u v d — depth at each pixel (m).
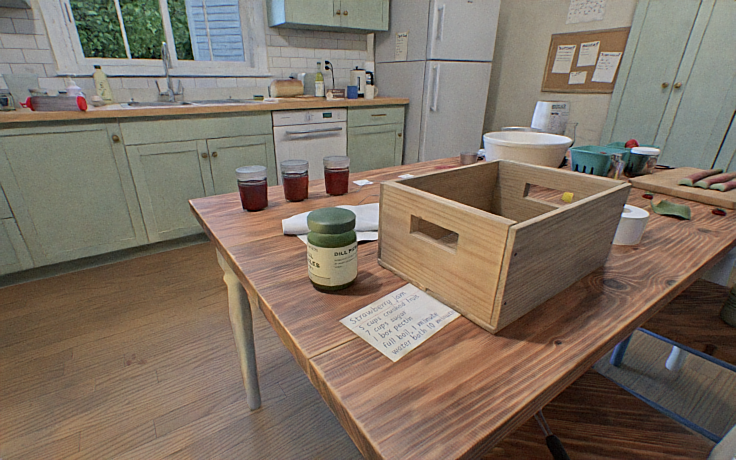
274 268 0.618
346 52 3.130
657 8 2.172
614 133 2.502
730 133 2.028
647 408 0.707
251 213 0.870
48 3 2.029
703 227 0.787
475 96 3.154
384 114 2.830
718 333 0.915
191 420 1.198
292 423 1.187
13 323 1.672
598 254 0.589
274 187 1.078
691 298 1.061
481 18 2.887
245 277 0.597
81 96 1.772
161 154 2.106
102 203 2.025
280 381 1.352
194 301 1.837
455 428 0.335
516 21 3.297
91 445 1.116
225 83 2.680
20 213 1.835
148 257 2.289
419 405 0.359
